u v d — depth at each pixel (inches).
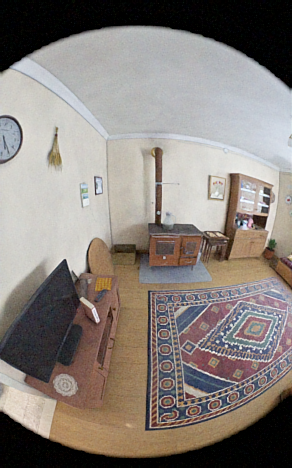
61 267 28.70
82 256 59.99
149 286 80.76
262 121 23.39
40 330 17.79
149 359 38.86
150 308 64.45
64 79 14.14
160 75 18.25
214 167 85.42
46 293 22.16
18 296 21.44
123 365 36.55
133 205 103.52
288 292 50.12
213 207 99.10
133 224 109.90
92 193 69.51
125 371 34.08
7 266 19.44
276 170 72.71
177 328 51.89
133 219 108.18
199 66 9.49
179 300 68.26
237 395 13.41
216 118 40.54
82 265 59.72
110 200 102.75
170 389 25.65
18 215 22.77
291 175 55.96
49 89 14.94
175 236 82.04
